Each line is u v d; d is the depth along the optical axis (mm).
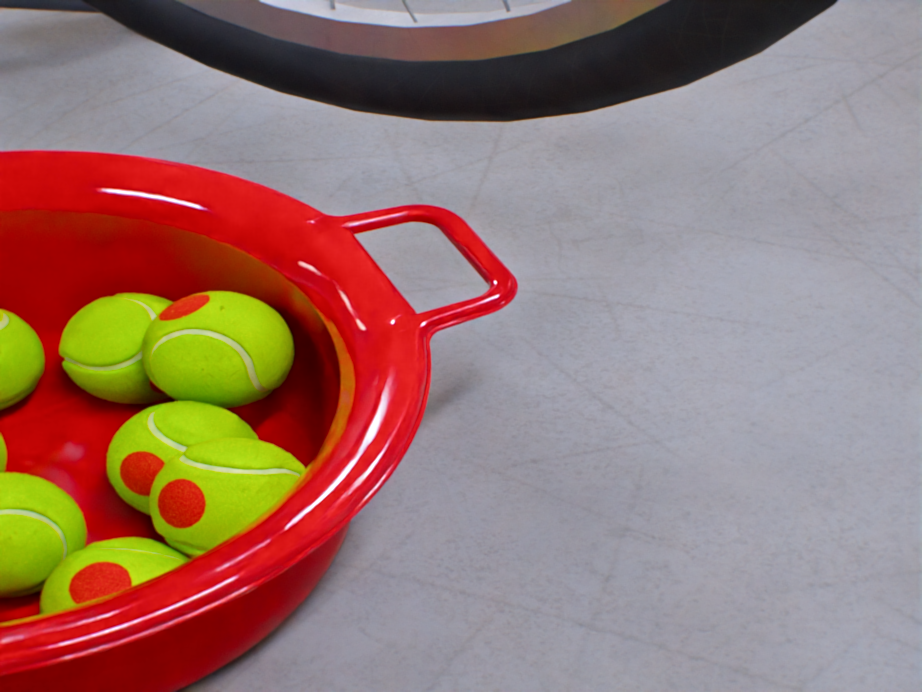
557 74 839
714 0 761
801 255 1024
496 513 870
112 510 873
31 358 906
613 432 913
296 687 790
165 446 823
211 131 1140
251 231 875
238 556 695
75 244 927
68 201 907
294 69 936
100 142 1133
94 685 736
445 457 901
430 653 803
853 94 1155
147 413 843
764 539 852
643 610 819
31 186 908
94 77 1195
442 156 1111
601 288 1005
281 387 928
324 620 819
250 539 704
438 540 857
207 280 917
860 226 1044
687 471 889
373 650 805
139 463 825
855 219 1049
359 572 842
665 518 864
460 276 1016
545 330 977
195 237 893
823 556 843
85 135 1140
